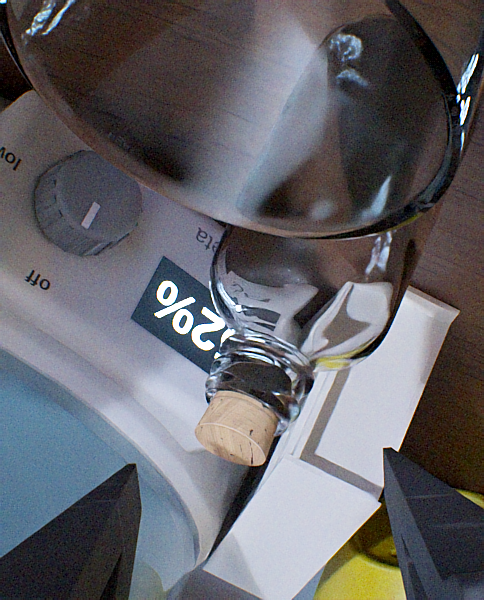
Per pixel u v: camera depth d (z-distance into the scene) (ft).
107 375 1.336
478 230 1.336
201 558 1.532
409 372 1.431
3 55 1.405
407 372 1.430
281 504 1.423
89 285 1.316
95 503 0.914
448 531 0.843
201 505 1.438
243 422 1.036
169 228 1.369
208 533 1.484
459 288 1.416
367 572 1.610
